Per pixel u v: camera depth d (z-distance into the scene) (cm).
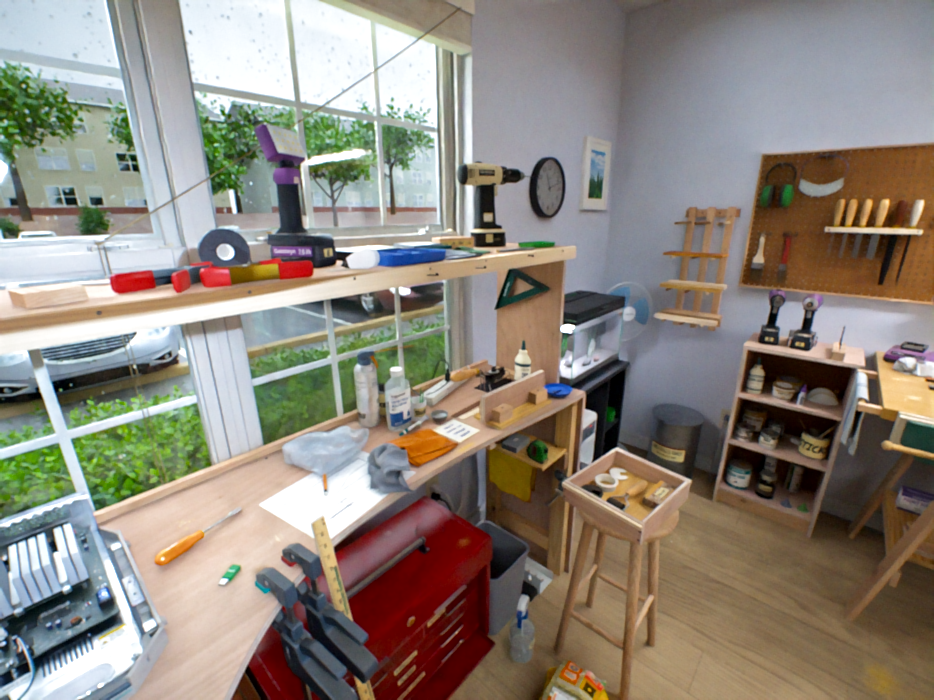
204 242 74.9
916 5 152.0
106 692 53.4
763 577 172.1
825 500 208.2
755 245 202.0
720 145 203.6
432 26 128.3
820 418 200.7
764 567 177.0
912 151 160.4
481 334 178.5
